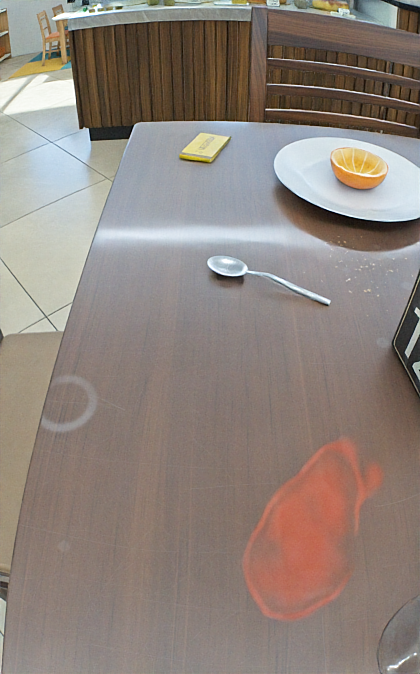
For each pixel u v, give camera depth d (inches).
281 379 13.75
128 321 15.36
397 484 11.33
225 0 77.97
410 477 11.44
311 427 12.64
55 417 12.88
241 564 10.10
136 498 11.29
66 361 14.24
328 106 80.93
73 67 75.42
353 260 17.43
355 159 21.14
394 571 9.68
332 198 19.80
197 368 14.06
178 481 11.62
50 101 110.29
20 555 10.06
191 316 15.48
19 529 10.55
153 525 10.80
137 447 12.28
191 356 14.36
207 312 15.60
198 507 11.13
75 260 63.80
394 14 65.26
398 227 19.02
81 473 11.73
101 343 14.73
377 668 7.85
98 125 85.50
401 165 21.80
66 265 63.12
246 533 10.65
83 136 92.11
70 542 10.41
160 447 12.29
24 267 63.10
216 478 11.67
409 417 12.73
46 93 115.79
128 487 11.49
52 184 78.50
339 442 12.29
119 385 13.65
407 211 18.90
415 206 19.23
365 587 9.48
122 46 73.00
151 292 16.26
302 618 9.07
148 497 11.31
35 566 9.89
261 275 16.25
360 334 14.91
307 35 32.12
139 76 78.26
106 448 12.25
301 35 32.15
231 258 17.05
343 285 16.48
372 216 18.38
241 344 14.67
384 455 11.95
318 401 13.21
